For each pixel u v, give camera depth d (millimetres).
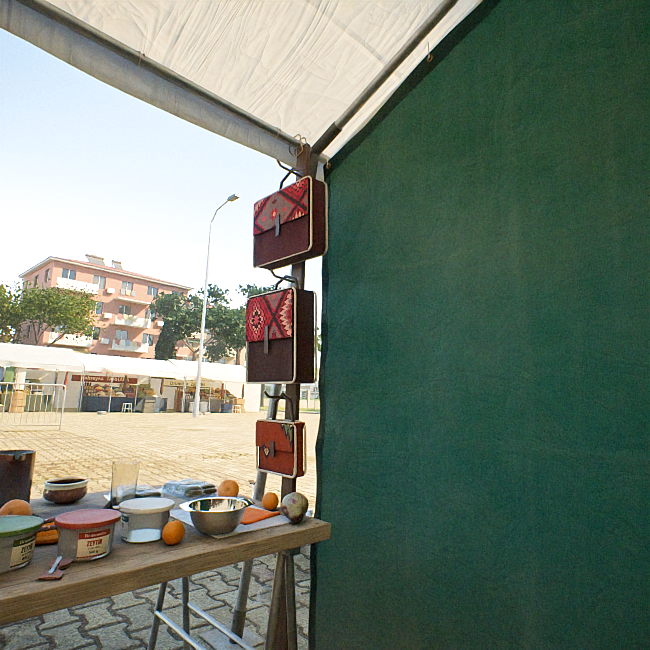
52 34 1227
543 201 1183
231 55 1427
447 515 1235
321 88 1617
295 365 1417
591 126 1140
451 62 1458
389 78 1653
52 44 1230
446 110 1454
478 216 1321
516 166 1242
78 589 788
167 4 1254
